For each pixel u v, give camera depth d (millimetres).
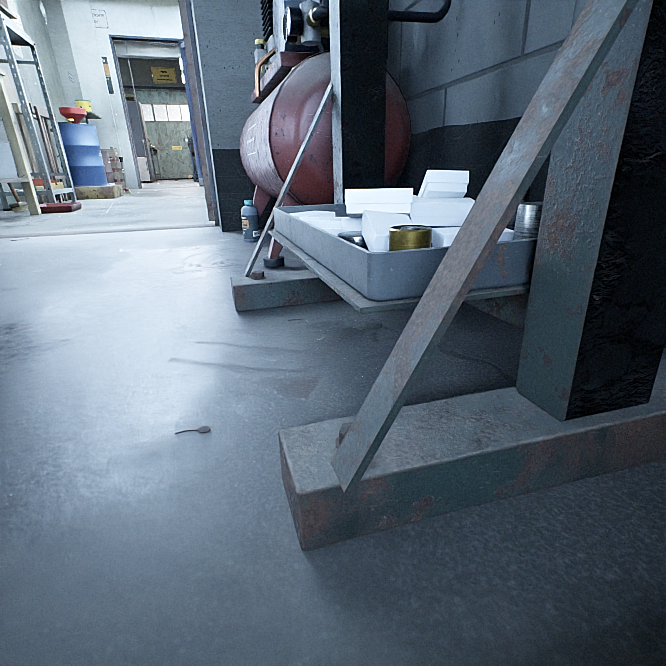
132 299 872
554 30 681
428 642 231
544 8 694
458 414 345
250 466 369
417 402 460
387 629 238
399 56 1167
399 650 227
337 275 406
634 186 270
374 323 693
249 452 388
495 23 803
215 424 432
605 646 228
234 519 314
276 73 1069
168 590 264
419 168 1135
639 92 248
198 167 6955
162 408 465
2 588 270
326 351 596
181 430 424
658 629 236
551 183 310
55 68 5980
